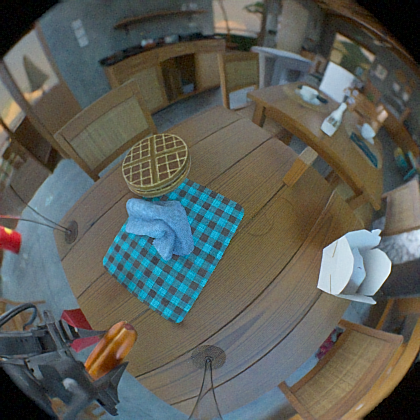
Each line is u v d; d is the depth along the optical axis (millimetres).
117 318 238
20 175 1609
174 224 264
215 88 1825
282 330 223
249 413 413
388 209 454
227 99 823
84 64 672
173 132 415
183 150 333
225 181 346
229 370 194
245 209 320
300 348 198
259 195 331
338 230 293
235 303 253
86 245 297
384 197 538
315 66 2383
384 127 2135
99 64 808
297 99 510
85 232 310
